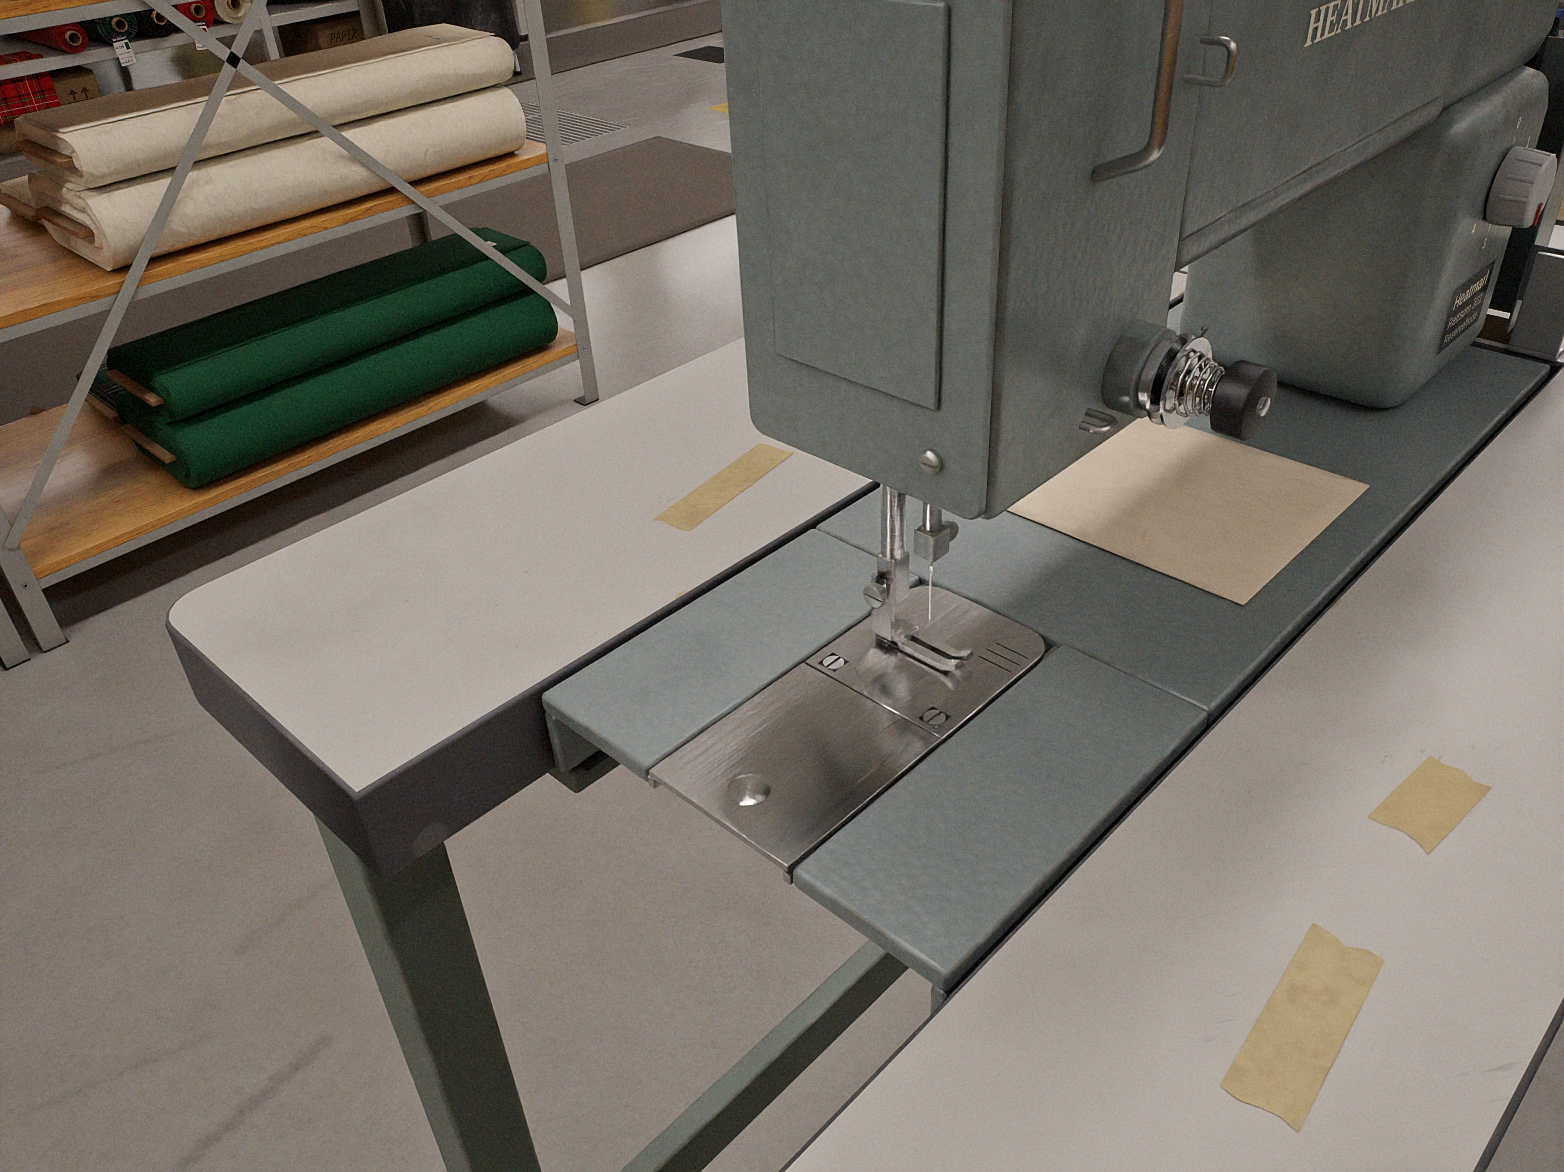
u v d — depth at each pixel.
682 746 0.405
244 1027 1.363
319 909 1.496
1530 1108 1.214
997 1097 0.296
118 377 2.064
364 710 0.426
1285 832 0.360
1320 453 0.538
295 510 2.282
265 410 2.089
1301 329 0.563
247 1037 1.352
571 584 0.483
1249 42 0.345
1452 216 0.505
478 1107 0.657
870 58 0.291
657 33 5.659
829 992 0.955
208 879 1.544
